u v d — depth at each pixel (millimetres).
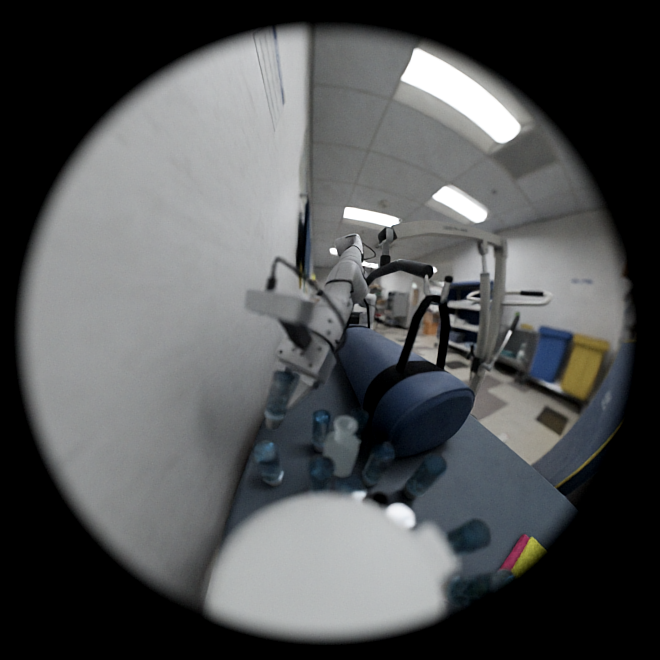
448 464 164
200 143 65
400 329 4952
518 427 517
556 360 583
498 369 1549
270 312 135
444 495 114
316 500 53
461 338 2298
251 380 340
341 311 246
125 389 55
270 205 352
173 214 83
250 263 301
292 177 533
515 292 439
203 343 168
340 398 393
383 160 1003
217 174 117
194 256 132
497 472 108
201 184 101
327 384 464
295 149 453
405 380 215
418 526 83
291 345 222
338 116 545
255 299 148
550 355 668
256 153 183
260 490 139
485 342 501
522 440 406
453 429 190
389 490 145
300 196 840
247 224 249
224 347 223
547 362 700
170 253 96
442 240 2549
